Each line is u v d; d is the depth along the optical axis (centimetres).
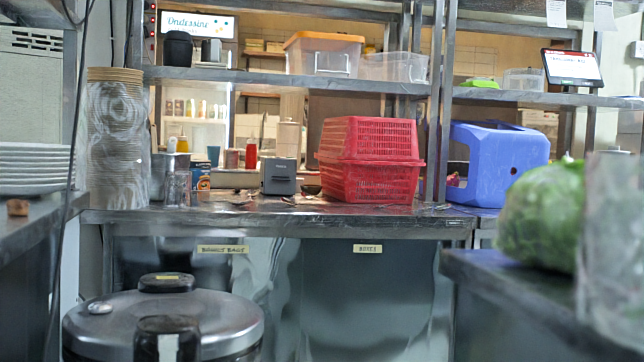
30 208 118.4
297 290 175.3
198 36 442.1
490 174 205.1
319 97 303.5
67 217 130.1
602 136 276.6
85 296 233.8
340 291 180.2
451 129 222.4
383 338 184.4
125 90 160.1
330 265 178.9
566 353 67.1
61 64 188.8
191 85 217.3
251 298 172.5
